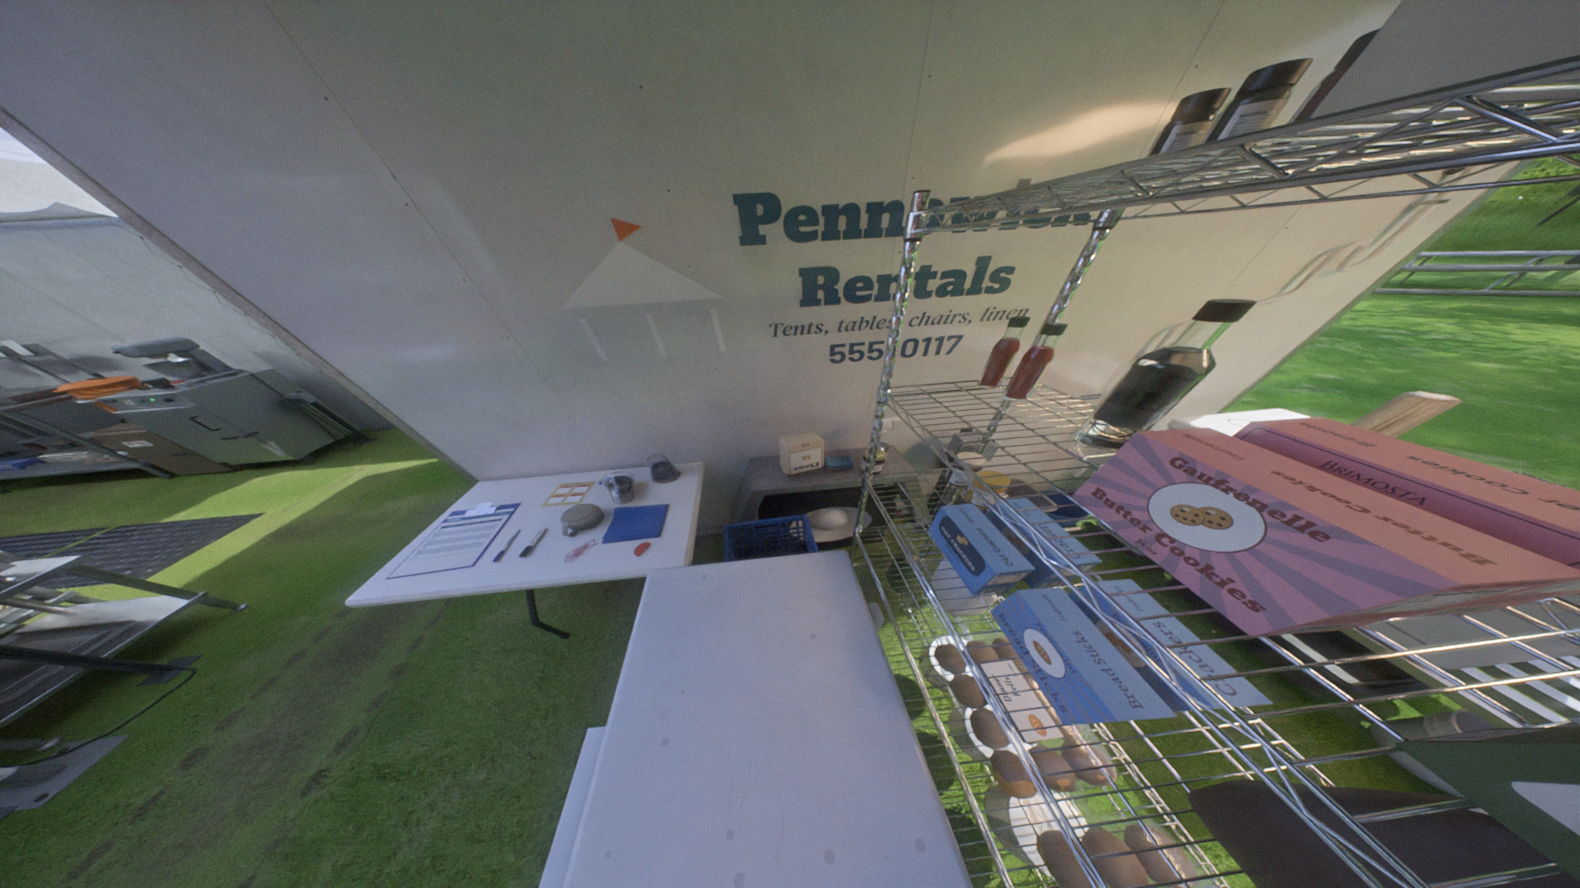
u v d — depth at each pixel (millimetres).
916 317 994
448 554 979
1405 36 208
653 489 1209
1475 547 190
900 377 1159
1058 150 734
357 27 529
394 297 818
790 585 746
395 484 2477
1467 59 191
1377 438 287
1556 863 159
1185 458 282
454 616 1498
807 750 499
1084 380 1257
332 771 1050
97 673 1364
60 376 2696
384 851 900
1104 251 907
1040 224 523
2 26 498
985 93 656
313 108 586
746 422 1244
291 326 844
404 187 673
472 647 1374
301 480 2599
